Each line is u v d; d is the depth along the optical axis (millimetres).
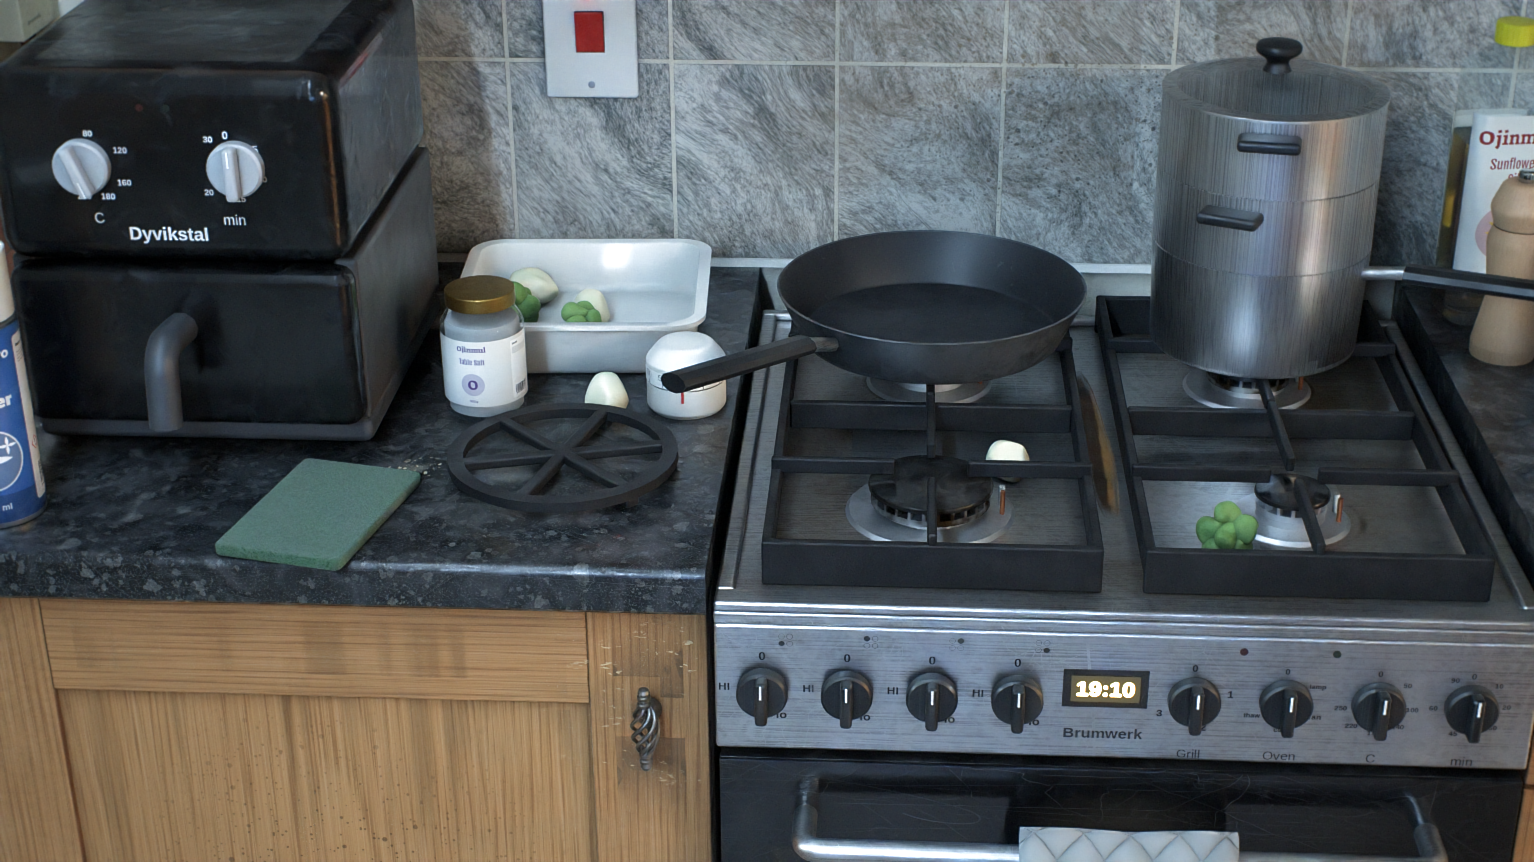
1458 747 1605
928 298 2004
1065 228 2090
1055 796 1637
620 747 1673
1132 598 1607
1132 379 1961
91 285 1680
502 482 1705
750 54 2035
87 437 1783
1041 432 1832
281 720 1689
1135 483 1696
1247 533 1637
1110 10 1998
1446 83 2009
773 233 2110
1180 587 1608
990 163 2067
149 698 1687
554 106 2068
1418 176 2048
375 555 1600
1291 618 1568
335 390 1706
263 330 1688
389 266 1792
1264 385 1838
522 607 1597
